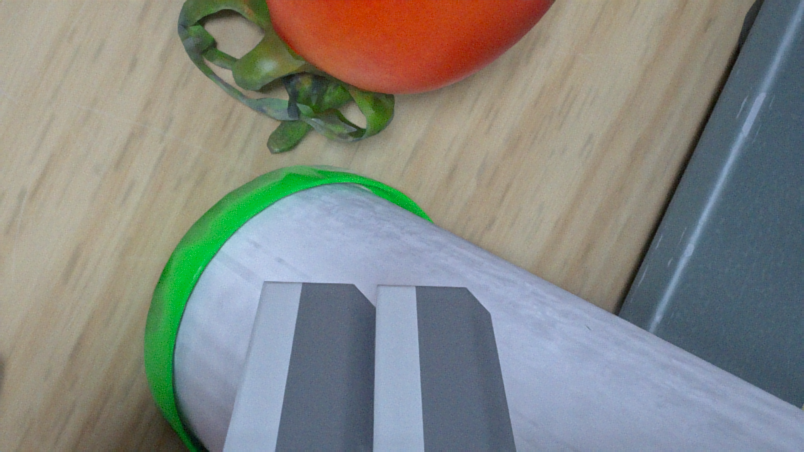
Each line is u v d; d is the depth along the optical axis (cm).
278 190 24.7
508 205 29.9
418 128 27.6
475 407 8.0
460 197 28.9
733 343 32.3
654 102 31.7
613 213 32.1
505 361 18.8
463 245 23.0
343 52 20.8
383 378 8.3
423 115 27.6
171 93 23.9
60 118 22.8
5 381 23.7
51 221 23.3
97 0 22.6
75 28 22.5
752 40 30.7
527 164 29.8
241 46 24.5
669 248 30.6
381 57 20.6
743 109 30.3
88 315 24.3
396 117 27.2
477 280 21.1
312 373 8.3
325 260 22.6
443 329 9.0
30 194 22.9
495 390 8.4
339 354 8.6
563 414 17.5
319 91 23.8
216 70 24.4
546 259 31.1
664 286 30.4
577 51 29.7
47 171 23.0
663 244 30.8
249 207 24.5
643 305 30.7
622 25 30.3
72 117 22.9
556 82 29.6
